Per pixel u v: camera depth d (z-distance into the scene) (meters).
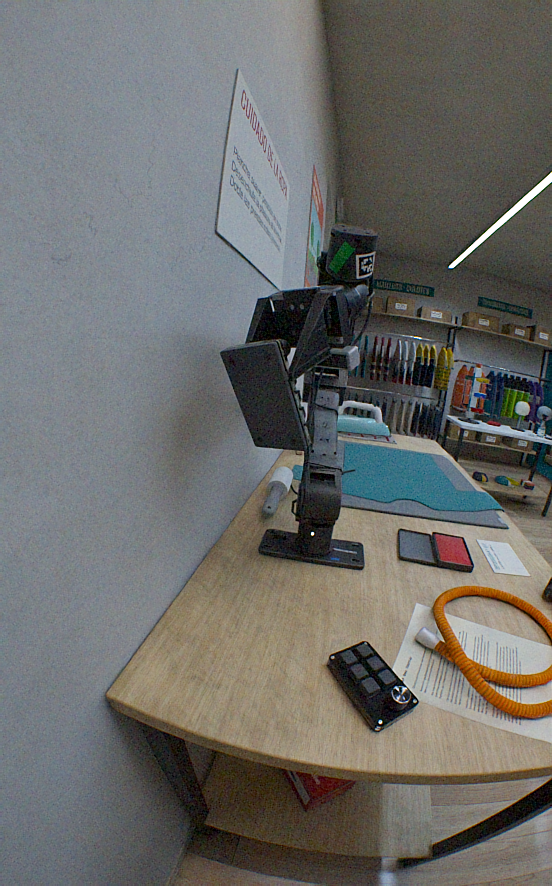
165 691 0.274
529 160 1.273
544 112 0.806
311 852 0.511
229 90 0.275
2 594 0.154
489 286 3.912
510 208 1.678
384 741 0.234
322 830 0.474
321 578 0.485
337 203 1.907
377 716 0.249
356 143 1.671
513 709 0.233
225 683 0.295
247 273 0.513
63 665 0.206
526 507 2.941
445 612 0.411
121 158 0.176
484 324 3.828
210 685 0.290
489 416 4.008
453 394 4.484
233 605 0.414
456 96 0.968
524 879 0.286
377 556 0.550
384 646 0.355
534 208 1.825
